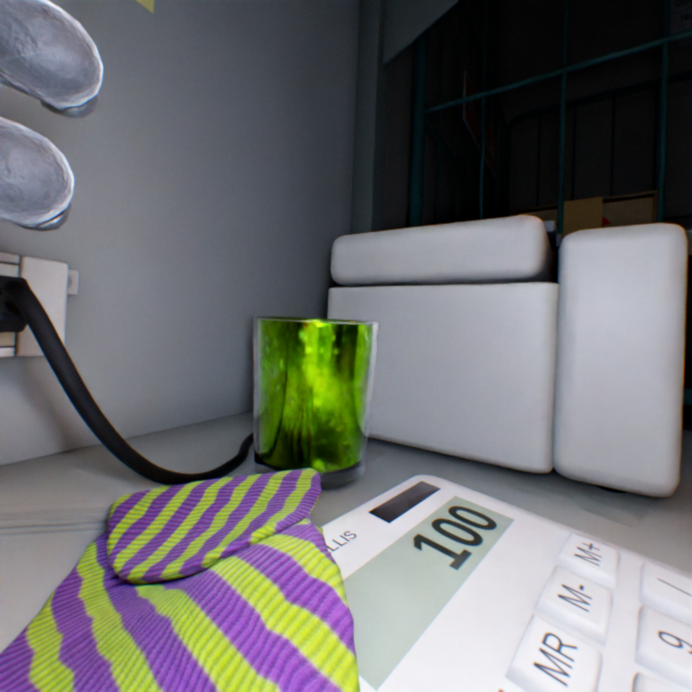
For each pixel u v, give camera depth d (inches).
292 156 13.86
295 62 13.82
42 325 4.21
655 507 6.50
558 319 7.47
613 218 18.08
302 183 14.41
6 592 3.87
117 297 8.76
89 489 6.29
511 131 45.84
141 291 9.25
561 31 44.77
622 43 41.32
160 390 9.75
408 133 25.01
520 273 7.82
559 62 44.80
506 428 7.74
